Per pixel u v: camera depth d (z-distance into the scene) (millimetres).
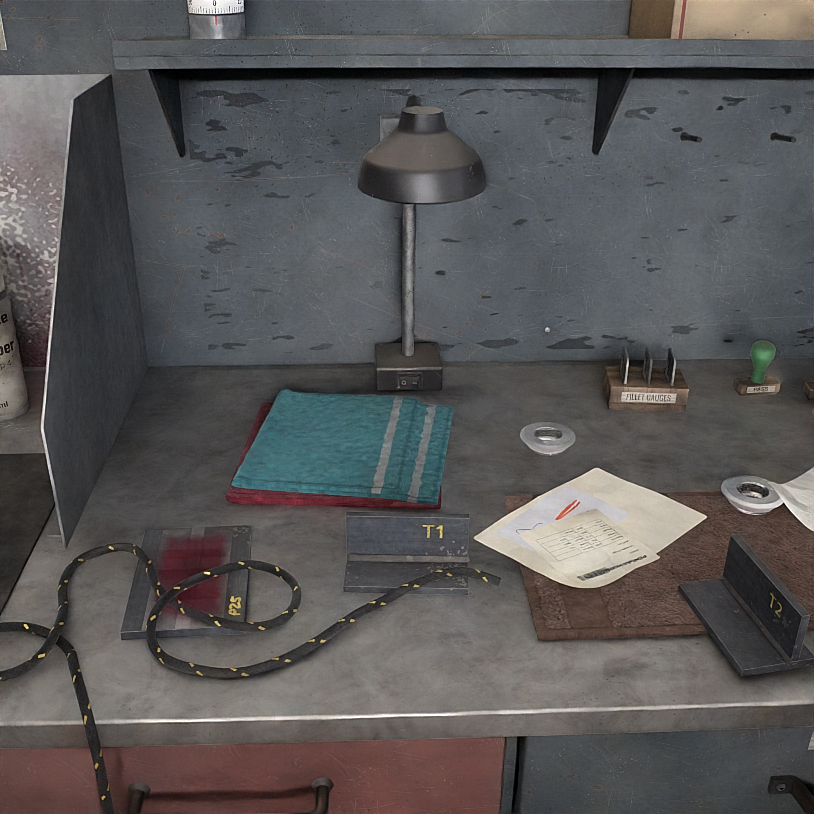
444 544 947
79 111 1049
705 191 1283
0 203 1247
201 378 1337
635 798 867
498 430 1208
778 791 863
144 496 1070
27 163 1228
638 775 853
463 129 1233
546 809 868
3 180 1236
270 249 1297
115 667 830
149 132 1219
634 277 1336
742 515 1030
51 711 784
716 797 870
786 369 1369
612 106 1144
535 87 1212
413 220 1233
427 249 1305
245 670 813
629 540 985
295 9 1159
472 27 1176
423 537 944
